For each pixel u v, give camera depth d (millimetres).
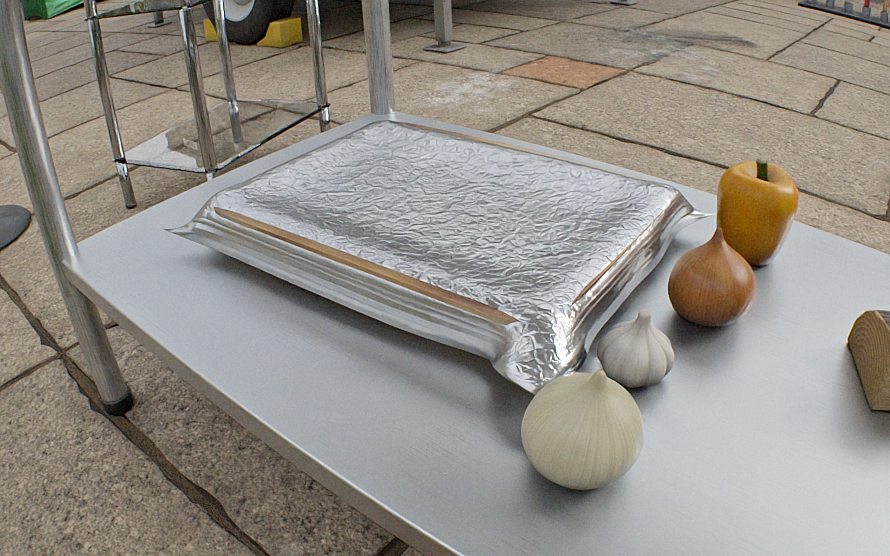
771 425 424
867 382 435
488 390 477
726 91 1854
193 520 659
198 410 803
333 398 477
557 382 394
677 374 478
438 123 948
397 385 486
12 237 1237
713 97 1794
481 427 446
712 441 418
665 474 399
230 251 627
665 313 542
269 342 535
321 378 496
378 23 919
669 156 1412
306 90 1955
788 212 551
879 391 412
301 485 700
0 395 830
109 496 683
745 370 475
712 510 371
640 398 459
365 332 541
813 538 341
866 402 431
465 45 2302
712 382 467
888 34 3092
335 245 556
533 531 372
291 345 531
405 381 489
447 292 492
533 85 1882
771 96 1826
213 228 636
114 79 2411
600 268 508
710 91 1845
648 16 2883
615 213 589
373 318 557
